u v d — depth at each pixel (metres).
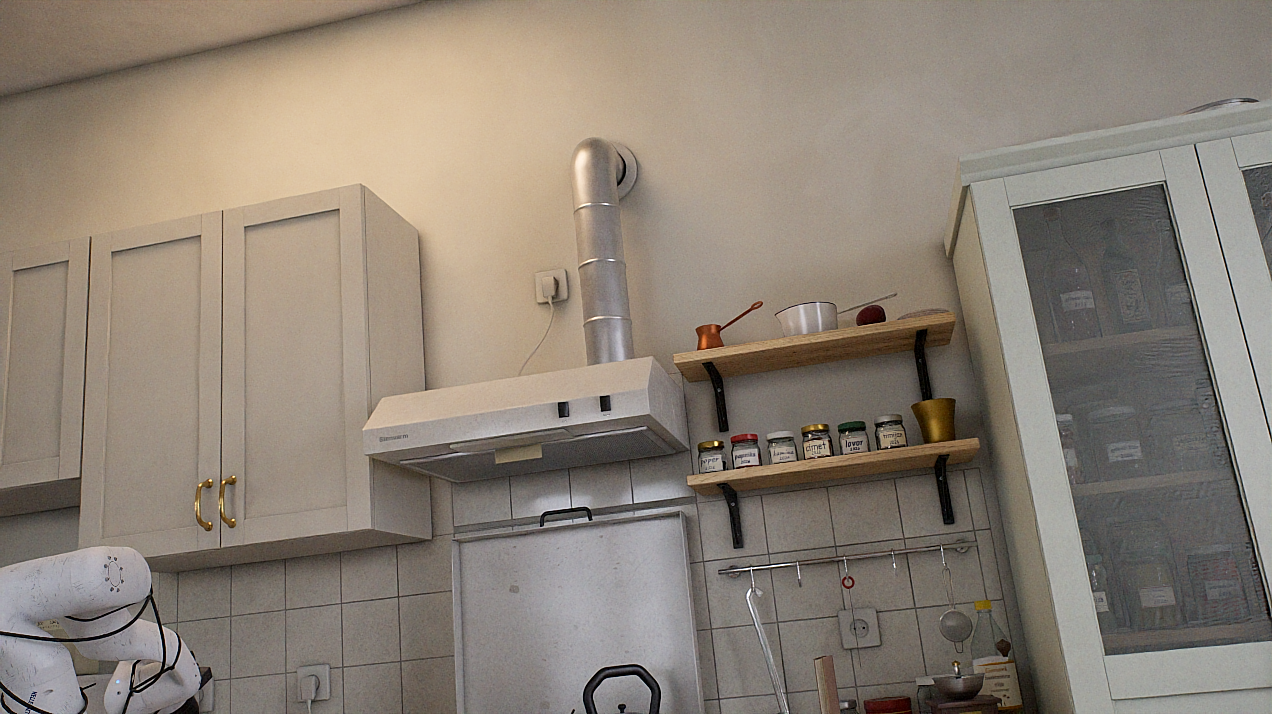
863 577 2.296
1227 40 2.405
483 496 2.532
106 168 3.022
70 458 2.427
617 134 2.689
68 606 1.401
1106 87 2.441
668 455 2.456
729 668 2.312
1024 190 1.961
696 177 2.613
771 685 2.284
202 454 2.354
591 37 2.774
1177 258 1.879
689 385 2.489
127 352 2.471
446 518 2.543
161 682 1.672
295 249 2.438
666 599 2.329
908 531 2.298
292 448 2.317
